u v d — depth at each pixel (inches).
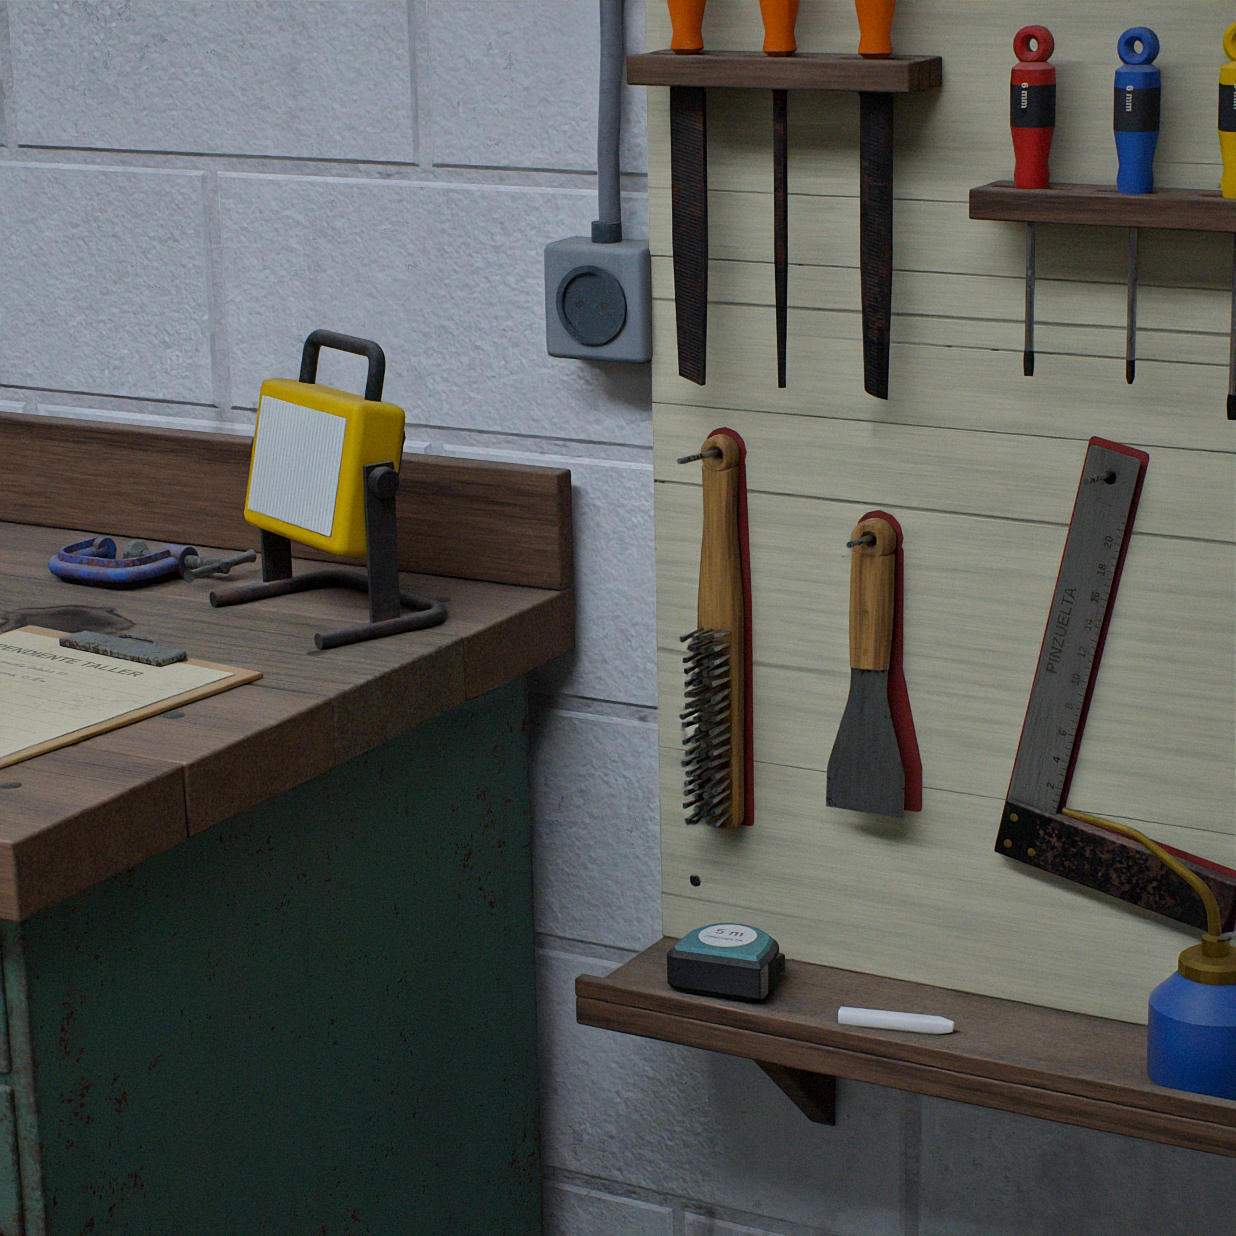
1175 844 79.57
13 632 83.51
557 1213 94.78
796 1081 85.68
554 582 87.35
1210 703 78.10
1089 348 77.37
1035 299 77.78
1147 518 77.71
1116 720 79.54
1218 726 78.14
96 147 93.53
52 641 82.51
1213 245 75.06
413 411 90.06
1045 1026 81.48
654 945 87.86
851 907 85.03
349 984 81.69
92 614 86.00
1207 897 76.76
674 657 85.93
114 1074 72.94
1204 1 73.67
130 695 77.30
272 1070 78.89
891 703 82.77
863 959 85.25
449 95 86.71
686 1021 82.56
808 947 86.07
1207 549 77.10
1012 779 81.09
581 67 84.34
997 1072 78.04
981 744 81.71
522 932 89.69
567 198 85.62
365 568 90.59
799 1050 80.93
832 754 83.09
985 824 82.25
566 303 84.28
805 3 78.96
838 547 82.42
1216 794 78.63
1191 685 78.24
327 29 88.22
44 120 94.29
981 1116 86.19
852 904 84.99
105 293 94.80
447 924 85.85
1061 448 78.43
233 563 89.34
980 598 80.65
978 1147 86.49
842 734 82.83
